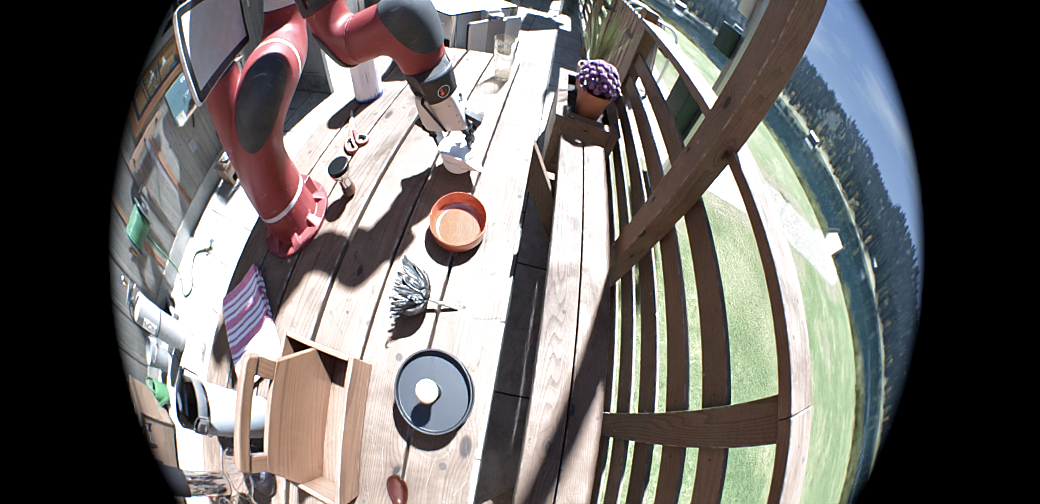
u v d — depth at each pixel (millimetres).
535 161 1023
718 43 956
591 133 1289
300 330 382
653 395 683
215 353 275
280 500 199
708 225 623
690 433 446
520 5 3811
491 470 905
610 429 820
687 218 719
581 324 822
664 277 798
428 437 359
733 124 417
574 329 811
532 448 626
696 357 1283
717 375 453
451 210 555
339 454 248
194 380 109
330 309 418
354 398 316
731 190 2215
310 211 471
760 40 264
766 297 1630
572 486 581
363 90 656
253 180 282
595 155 1217
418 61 324
